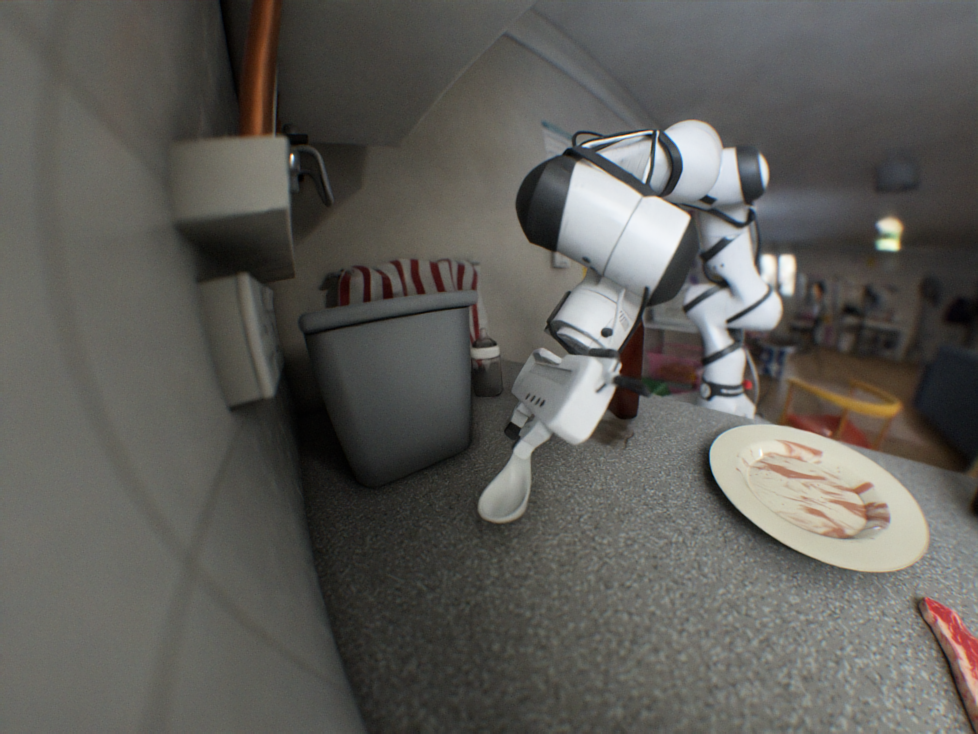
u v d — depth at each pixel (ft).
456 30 0.563
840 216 5.856
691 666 0.293
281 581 0.351
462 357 1.100
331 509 0.868
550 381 0.917
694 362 4.163
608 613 0.461
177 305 0.276
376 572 0.622
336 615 0.478
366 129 1.120
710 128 0.798
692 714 0.211
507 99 2.226
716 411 1.264
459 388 1.126
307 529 0.747
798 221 7.974
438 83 0.854
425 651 0.414
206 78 0.271
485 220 2.423
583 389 0.709
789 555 0.422
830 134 2.340
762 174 0.858
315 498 0.921
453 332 1.043
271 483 0.573
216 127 0.395
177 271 0.279
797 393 6.502
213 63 0.281
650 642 0.369
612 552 0.630
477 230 2.395
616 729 0.228
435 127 1.887
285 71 0.562
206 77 0.269
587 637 0.417
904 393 4.376
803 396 6.216
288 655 0.224
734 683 0.230
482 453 1.211
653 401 1.511
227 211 0.308
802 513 0.503
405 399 0.985
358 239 1.791
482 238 2.446
